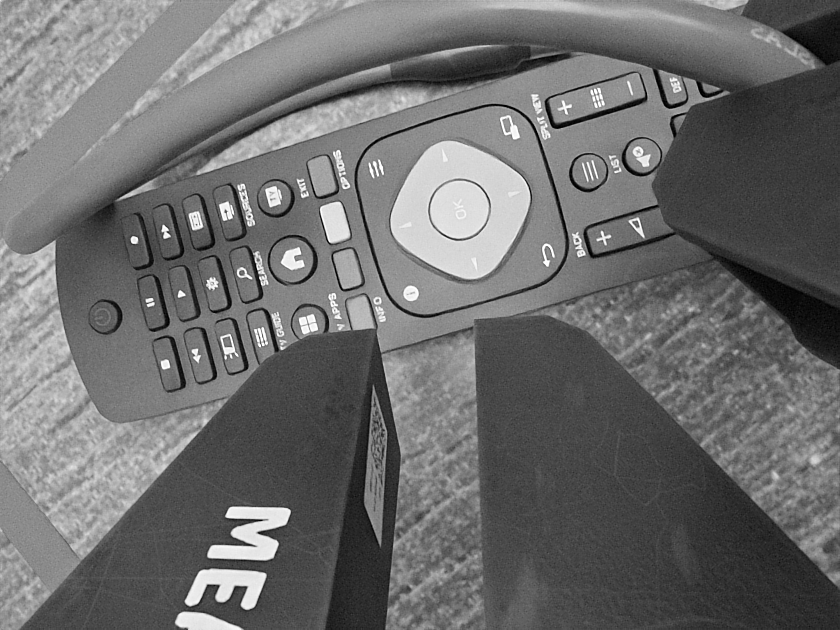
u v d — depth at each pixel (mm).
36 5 191
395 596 177
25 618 188
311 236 159
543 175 153
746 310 170
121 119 188
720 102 69
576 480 71
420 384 178
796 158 56
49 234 104
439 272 155
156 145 86
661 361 172
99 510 186
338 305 158
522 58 169
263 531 71
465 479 176
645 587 60
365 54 73
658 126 151
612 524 66
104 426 186
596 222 152
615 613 59
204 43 186
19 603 188
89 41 189
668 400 171
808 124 57
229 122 83
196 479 79
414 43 71
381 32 71
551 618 59
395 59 73
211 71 81
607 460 73
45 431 188
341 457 79
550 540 66
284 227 160
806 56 65
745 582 59
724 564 61
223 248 161
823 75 58
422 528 177
